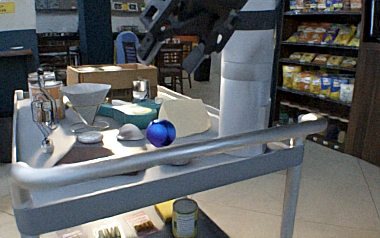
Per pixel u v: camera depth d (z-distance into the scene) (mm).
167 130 581
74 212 384
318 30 3032
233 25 422
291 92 3634
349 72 3136
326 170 2510
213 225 931
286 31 3352
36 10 8389
